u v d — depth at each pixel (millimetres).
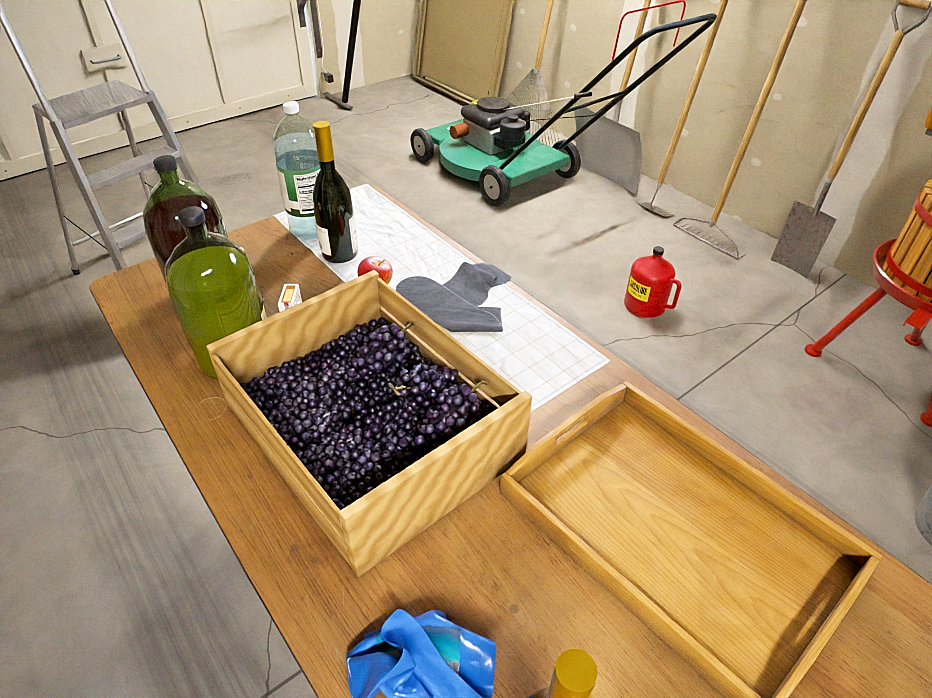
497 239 2879
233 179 3287
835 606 831
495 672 783
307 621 828
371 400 1037
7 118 3140
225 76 3733
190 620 1556
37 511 1780
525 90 3830
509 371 1186
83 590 1606
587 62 3365
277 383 1077
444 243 1509
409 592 861
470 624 829
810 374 2245
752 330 2423
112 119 3464
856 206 2565
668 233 2939
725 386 2195
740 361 2292
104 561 1669
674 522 938
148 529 1746
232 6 3543
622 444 1048
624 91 2731
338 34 3999
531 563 896
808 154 2635
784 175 2760
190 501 1818
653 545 909
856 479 1901
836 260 2731
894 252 1983
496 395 1009
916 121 2260
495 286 1384
